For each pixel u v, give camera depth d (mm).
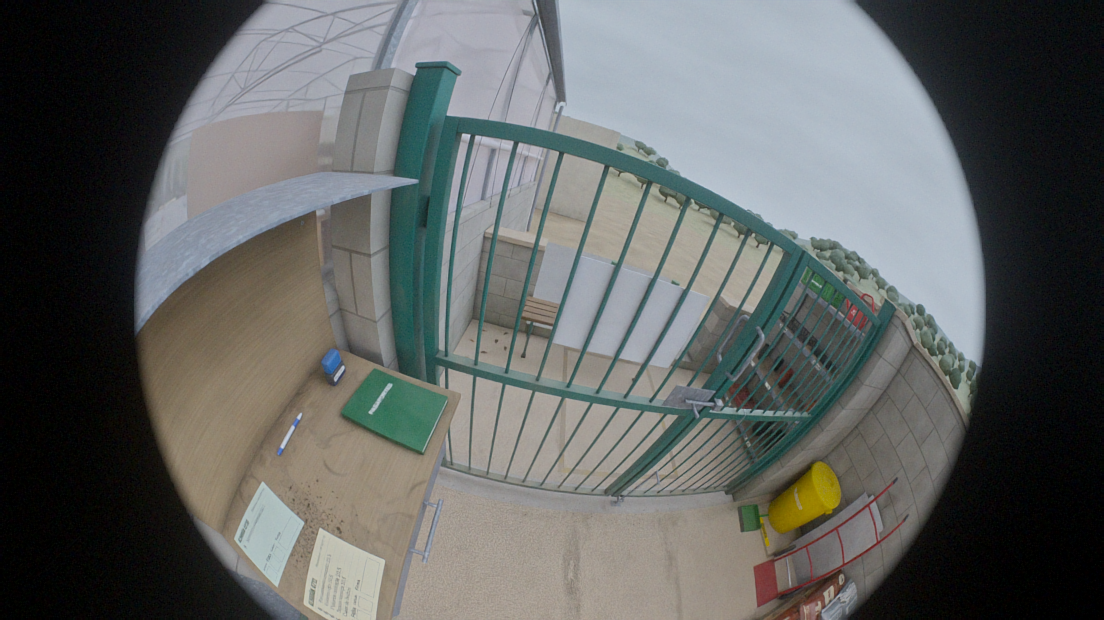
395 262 624
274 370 345
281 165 304
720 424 2191
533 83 2064
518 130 484
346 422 446
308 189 244
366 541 253
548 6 1093
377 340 661
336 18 159
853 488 755
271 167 275
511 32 1025
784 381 1865
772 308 667
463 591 690
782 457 1192
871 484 587
